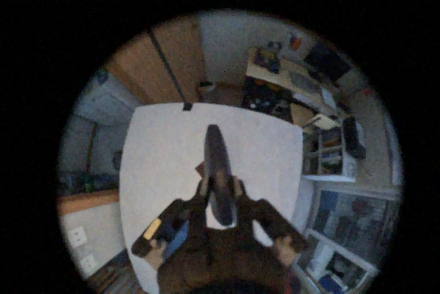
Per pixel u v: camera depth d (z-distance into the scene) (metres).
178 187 0.521
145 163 0.497
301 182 1.446
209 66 0.873
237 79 1.087
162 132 0.492
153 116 0.478
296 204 1.464
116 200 0.497
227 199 0.112
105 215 0.398
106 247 0.355
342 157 0.739
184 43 0.373
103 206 0.387
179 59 0.491
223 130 0.517
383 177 0.365
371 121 0.410
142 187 0.504
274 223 0.070
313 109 1.247
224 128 0.517
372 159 0.494
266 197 0.557
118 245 0.473
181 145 0.507
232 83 1.179
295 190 0.568
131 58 0.195
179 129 0.499
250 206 0.082
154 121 0.482
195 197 0.084
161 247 0.054
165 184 0.515
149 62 0.320
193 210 0.075
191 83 0.865
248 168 0.540
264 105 1.068
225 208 0.114
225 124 0.515
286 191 0.564
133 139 0.477
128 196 0.499
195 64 0.677
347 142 0.617
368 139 0.511
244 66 0.841
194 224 0.060
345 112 0.666
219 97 1.272
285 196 0.566
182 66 0.582
